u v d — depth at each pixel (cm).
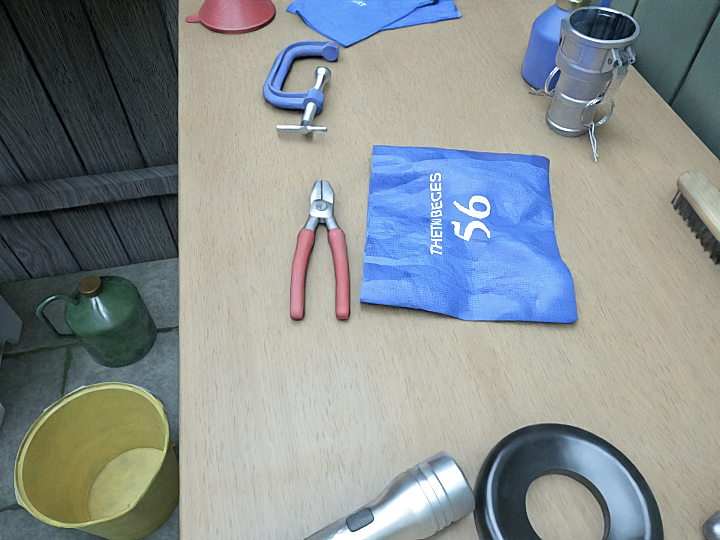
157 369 146.2
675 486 41.3
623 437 43.6
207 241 56.4
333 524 37.2
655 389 46.2
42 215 146.8
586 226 57.6
